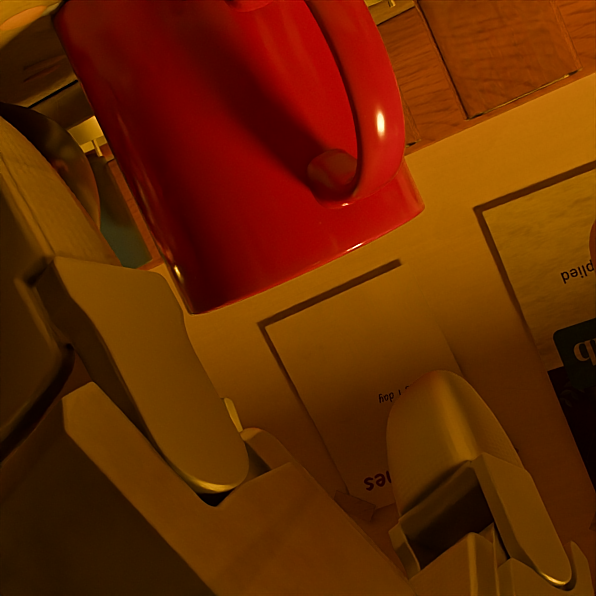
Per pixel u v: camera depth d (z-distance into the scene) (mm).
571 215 754
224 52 294
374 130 270
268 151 298
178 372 99
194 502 88
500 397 815
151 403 93
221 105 296
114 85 306
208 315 880
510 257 777
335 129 304
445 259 799
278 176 299
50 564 88
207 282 313
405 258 809
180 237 313
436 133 755
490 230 777
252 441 104
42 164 112
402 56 747
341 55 263
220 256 307
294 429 883
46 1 298
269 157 298
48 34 338
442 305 810
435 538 210
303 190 300
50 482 85
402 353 827
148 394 94
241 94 296
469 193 779
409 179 326
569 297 771
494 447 209
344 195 289
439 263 801
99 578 86
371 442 858
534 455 820
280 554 91
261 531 92
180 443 92
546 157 753
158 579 84
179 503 87
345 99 309
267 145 298
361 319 830
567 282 769
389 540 883
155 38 295
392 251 811
